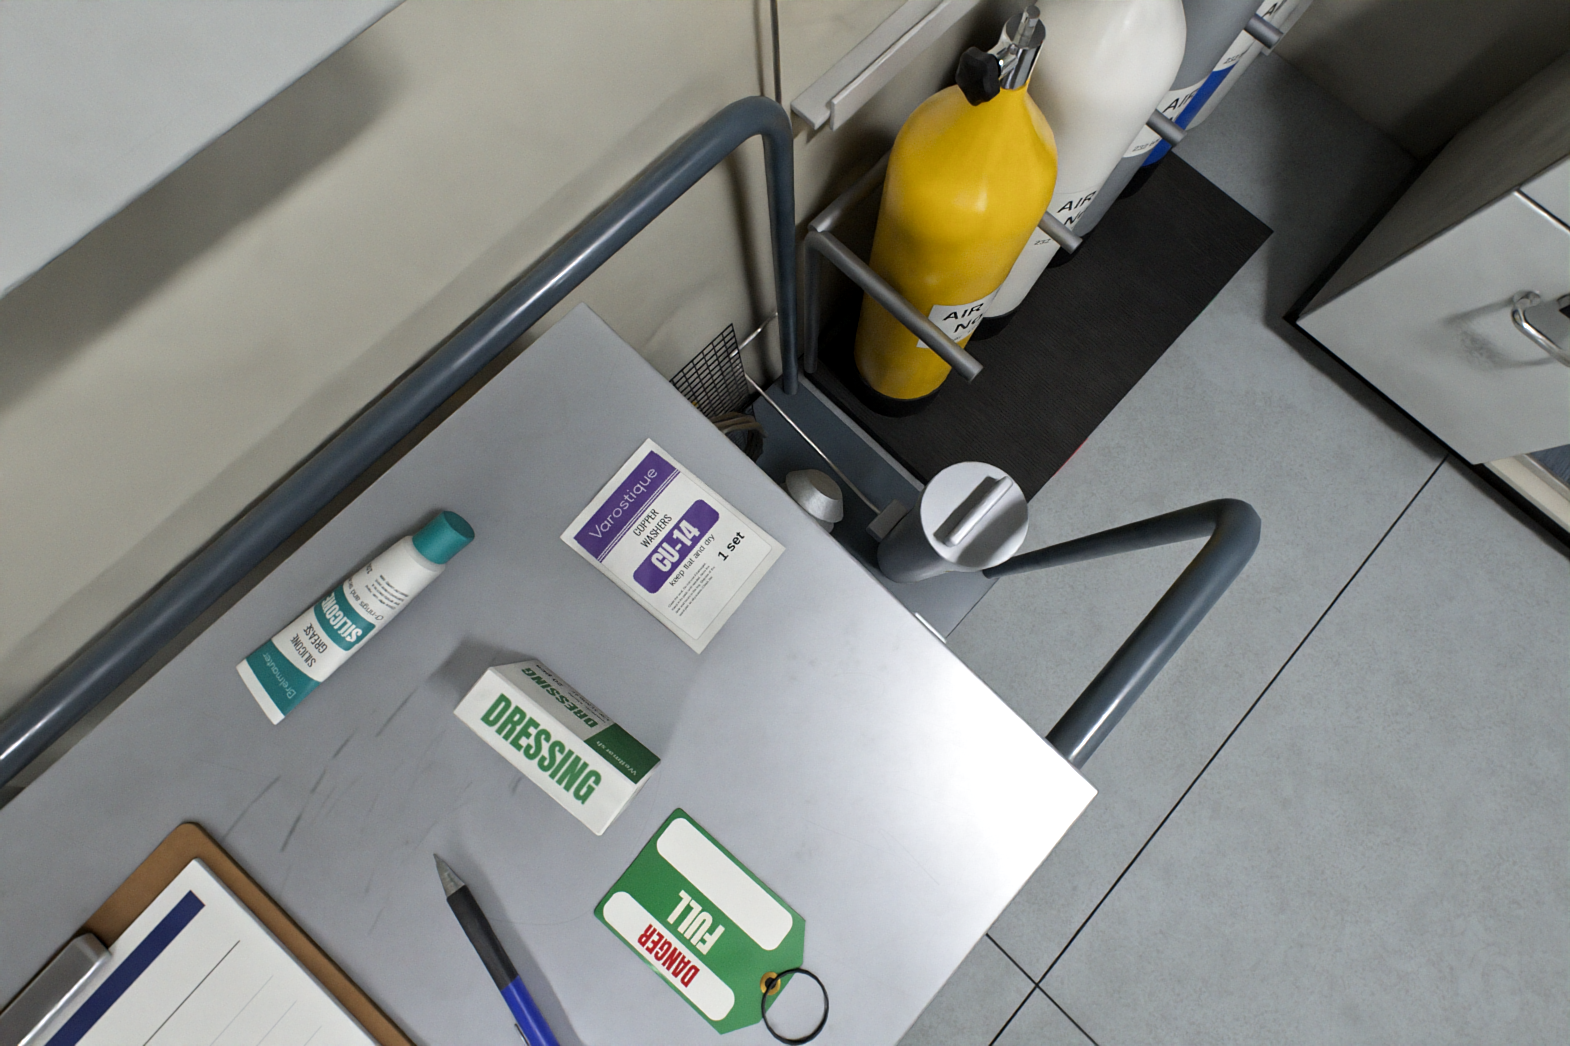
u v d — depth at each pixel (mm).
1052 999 1046
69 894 341
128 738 356
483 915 340
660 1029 336
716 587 375
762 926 345
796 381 1049
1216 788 1091
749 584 377
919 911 350
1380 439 1220
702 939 343
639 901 346
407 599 359
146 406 356
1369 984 1039
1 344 287
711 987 339
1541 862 1081
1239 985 1034
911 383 1003
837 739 366
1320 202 1316
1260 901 1059
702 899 347
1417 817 1090
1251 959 1042
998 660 1123
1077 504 1181
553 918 344
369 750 358
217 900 337
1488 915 1063
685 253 659
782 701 369
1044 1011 1020
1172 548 1169
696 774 360
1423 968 1046
